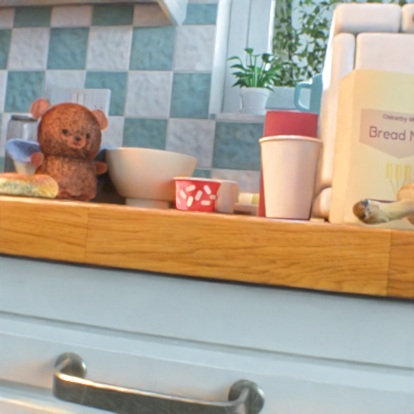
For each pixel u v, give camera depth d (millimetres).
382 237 251
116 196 838
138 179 682
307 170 580
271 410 279
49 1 953
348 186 407
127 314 298
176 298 292
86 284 304
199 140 903
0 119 991
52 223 289
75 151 630
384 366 271
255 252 264
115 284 300
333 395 272
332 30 567
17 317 320
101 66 948
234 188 727
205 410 252
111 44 945
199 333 289
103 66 947
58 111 624
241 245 265
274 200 588
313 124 712
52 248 288
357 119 405
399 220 403
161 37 925
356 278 253
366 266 252
